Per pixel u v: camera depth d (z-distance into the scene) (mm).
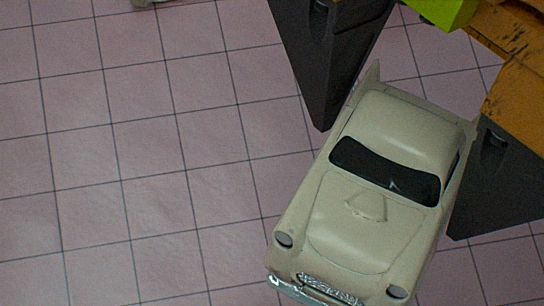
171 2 628
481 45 626
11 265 558
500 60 623
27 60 607
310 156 592
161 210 575
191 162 587
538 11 317
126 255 563
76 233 567
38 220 569
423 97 610
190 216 574
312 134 597
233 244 569
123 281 558
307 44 378
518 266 572
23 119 592
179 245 567
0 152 584
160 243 567
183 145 591
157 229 570
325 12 361
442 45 625
